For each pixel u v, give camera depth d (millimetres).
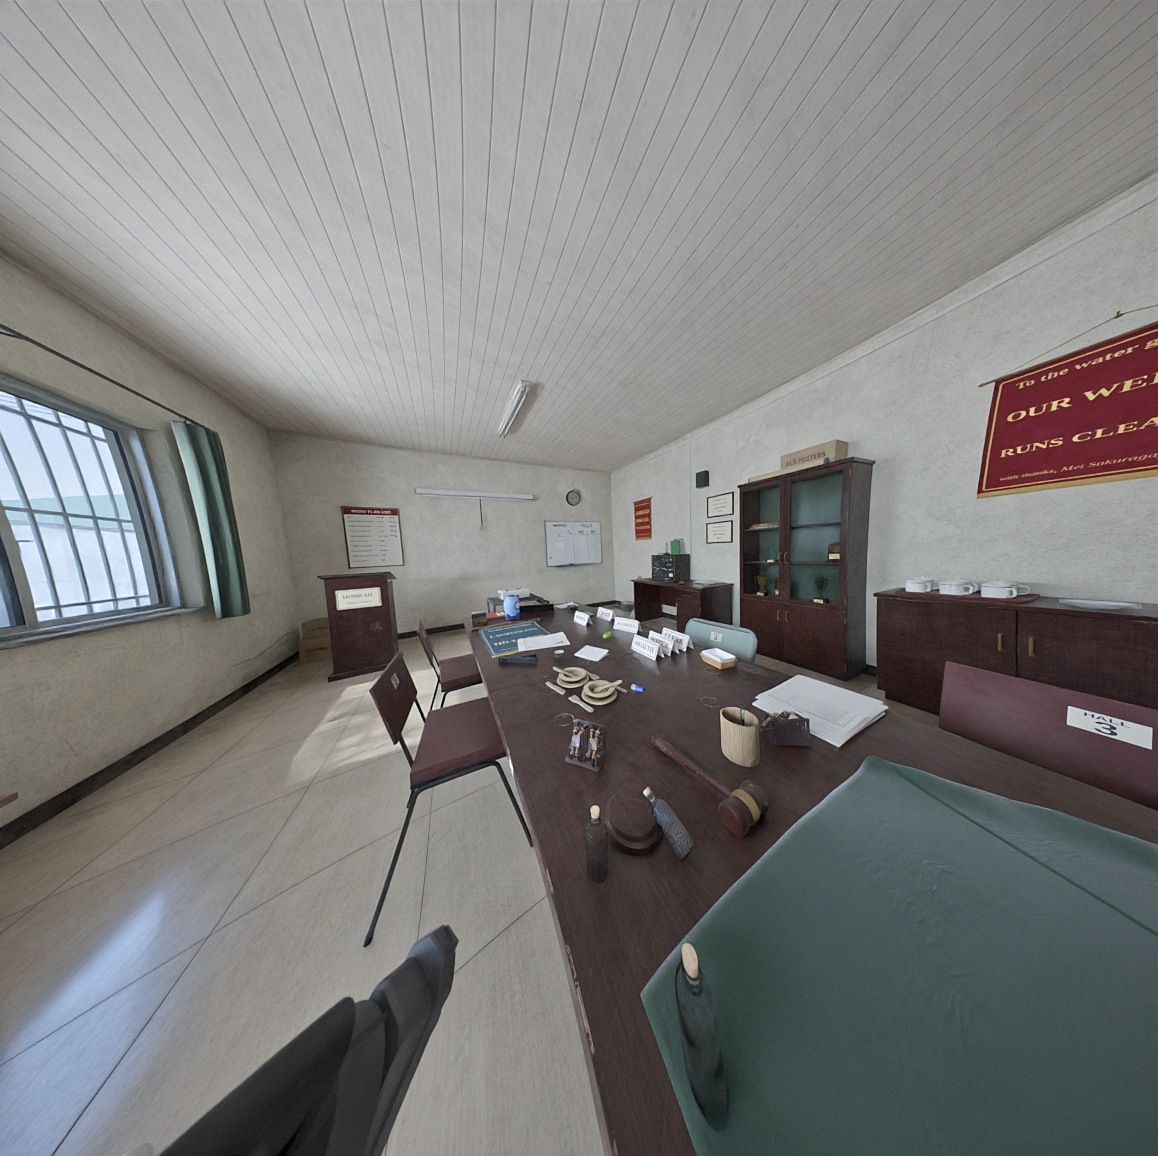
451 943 352
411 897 1115
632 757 720
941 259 1981
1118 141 1671
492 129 1248
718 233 1610
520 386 2736
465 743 1186
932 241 1862
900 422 2381
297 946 1058
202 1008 996
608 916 434
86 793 1884
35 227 1792
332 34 1123
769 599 2934
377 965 981
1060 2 1267
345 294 1877
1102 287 1881
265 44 1159
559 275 1747
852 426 2609
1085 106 1520
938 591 2170
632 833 515
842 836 540
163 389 2498
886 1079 348
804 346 2523
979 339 2127
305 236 1608
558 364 2508
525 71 1146
